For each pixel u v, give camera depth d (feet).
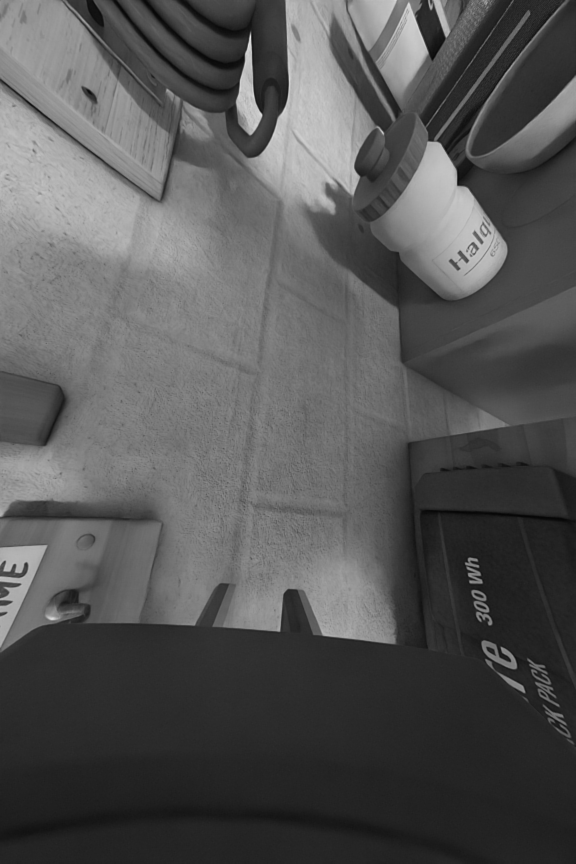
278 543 0.760
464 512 0.837
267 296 0.951
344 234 1.336
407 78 1.547
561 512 0.676
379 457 1.105
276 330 0.939
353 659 0.167
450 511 0.870
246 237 0.957
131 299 0.683
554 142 1.027
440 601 0.827
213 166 0.941
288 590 0.364
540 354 1.230
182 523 0.631
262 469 0.784
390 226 0.928
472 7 1.313
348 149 1.523
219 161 0.961
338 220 1.331
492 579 0.742
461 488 0.849
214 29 0.627
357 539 0.933
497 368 1.348
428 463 1.132
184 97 0.679
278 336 0.938
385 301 1.427
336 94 1.544
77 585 0.475
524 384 1.473
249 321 0.880
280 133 1.197
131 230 0.726
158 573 0.584
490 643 0.725
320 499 0.881
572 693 0.626
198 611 0.612
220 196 0.930
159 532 0.556
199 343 0.761
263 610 0.694
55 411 0.519
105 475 0.570
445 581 0.827
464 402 1.703
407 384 1.365
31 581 0.448
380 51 1.495
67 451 0.545
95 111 0.680
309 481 0.872
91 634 0.170
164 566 0.593
